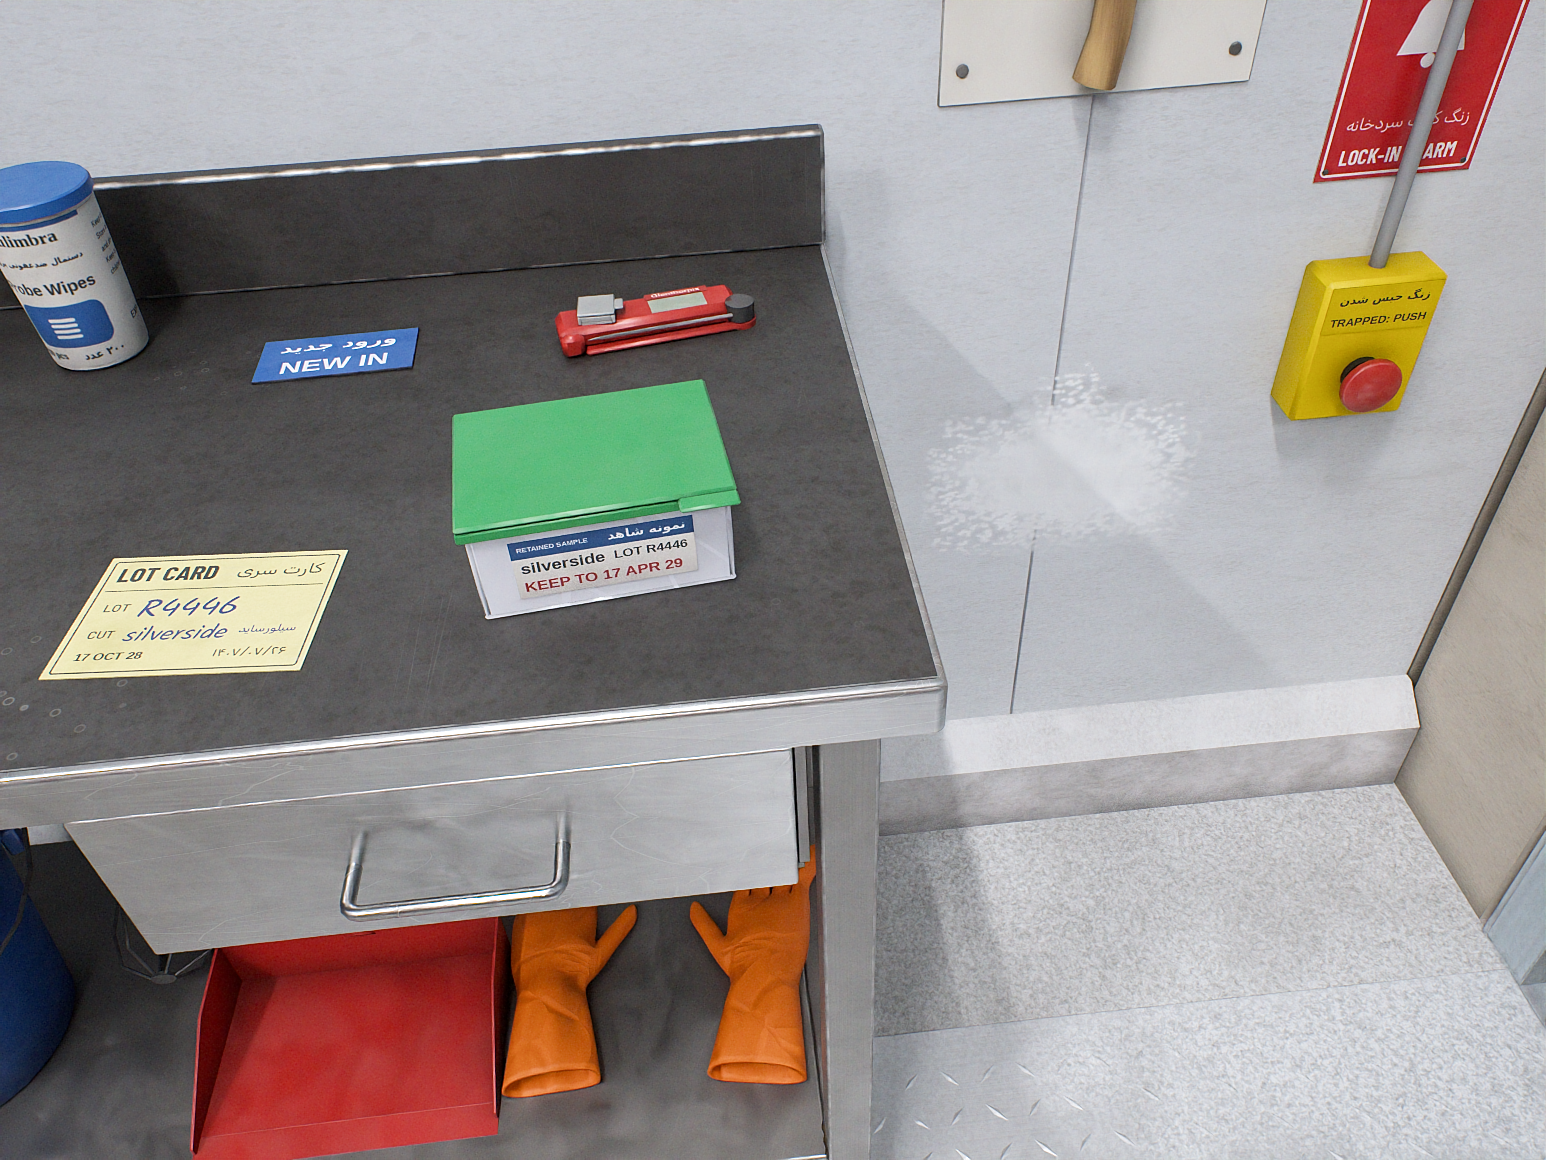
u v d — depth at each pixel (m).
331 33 0.972
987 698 1.586
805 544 0.743
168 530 0.780
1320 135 1.111
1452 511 1.442
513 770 0.661
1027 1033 1.441
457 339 0.949
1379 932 1.526
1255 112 1.090
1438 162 1.138
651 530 0.683
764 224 1.025
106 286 0.904
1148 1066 1.405
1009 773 1.600
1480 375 1.312
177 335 0.971
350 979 1.287
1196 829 1.653
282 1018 1.257
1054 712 1.610
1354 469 1.384
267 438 0.855
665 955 1.295
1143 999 1.470
